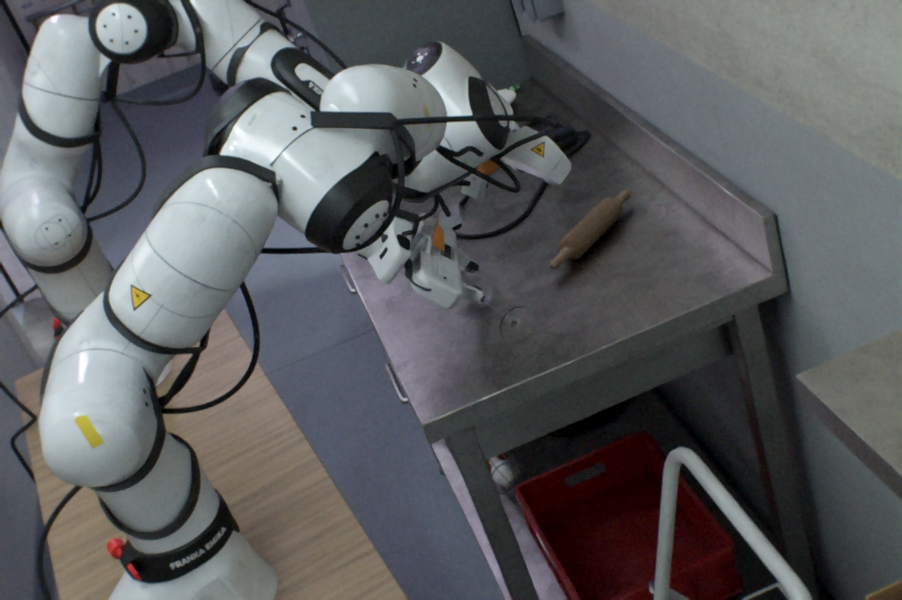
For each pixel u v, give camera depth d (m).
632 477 2.465
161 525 1.298
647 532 2.342
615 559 2.306
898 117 1.255
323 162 1.195
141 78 6.331
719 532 2.126
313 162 1.194
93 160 1.775
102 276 1.834
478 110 1.540
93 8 1.629
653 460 2.421
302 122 1.212
